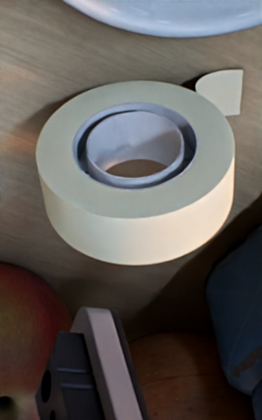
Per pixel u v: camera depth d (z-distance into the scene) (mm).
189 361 302
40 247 306
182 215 221
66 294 328
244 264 291
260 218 310
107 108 247
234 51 251
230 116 271
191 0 216
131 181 228
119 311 341
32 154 272
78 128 242
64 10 233
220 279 299
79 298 331
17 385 271
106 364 155
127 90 251
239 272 292
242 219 309
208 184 224
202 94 259
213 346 312
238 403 296
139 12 211
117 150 254
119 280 326
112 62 249
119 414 145
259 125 275
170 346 309
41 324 278
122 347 160
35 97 254
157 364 302
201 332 324
